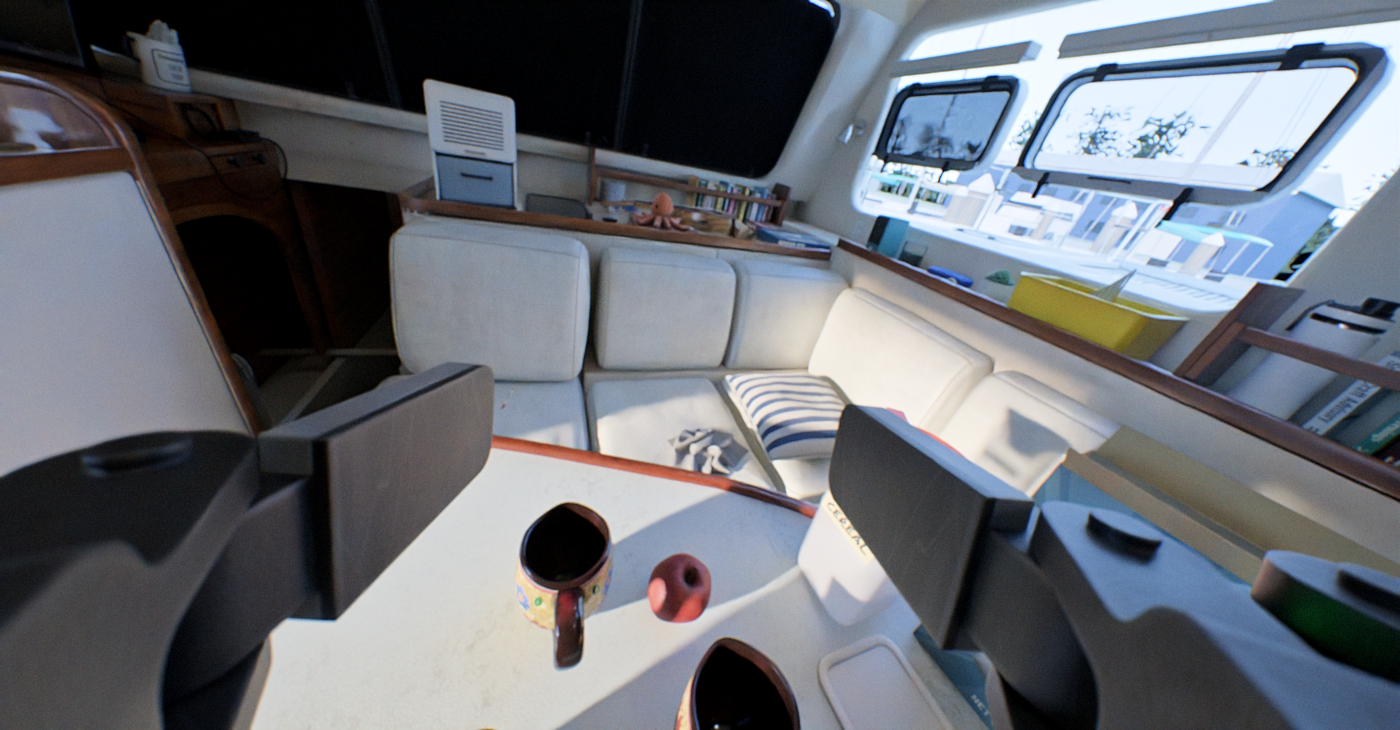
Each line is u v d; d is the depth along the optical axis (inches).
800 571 19.33
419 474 2.15
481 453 2.91
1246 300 26.82
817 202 81.71
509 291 40.16
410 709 12.43
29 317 25.88
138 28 45.81
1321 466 23.75
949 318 45.85
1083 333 35.08
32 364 26.05
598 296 48.69
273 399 67.85
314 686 12.47
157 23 44.07
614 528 19.47
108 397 30.59
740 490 22.87
